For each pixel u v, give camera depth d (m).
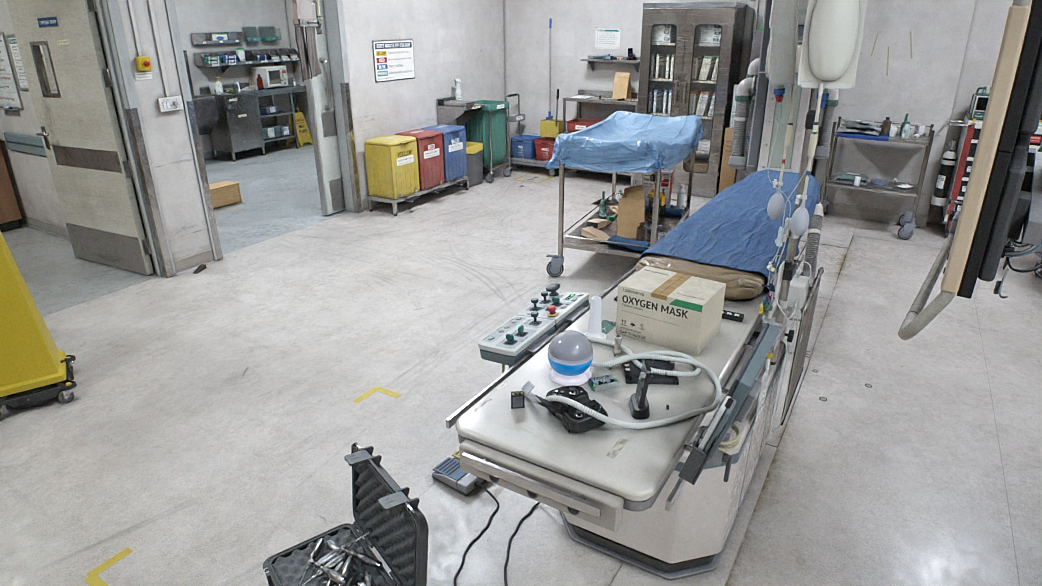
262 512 2.309
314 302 4.098
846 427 2.776
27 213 5.756
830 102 3.977
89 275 4.587
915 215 5.145
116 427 2.800
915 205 5.117
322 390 3.102
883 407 2.917
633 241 4.242
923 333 3.621
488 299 4.126
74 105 4.236
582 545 2.161
